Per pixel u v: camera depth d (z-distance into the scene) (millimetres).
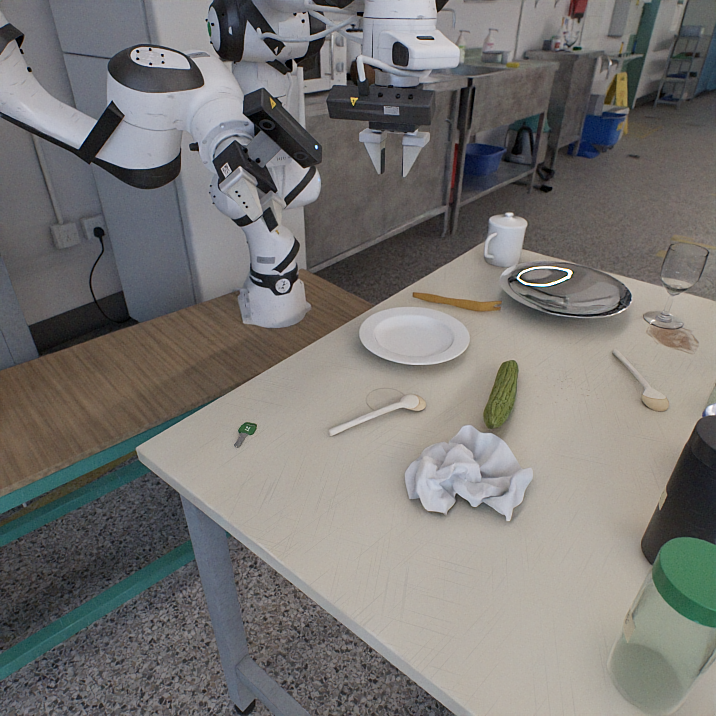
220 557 855
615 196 4181
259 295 1342
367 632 525
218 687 1174
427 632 523
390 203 2879
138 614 1310
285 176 1167
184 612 1316
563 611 543
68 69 1894
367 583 566
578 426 779
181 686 1175
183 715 1128
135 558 1440
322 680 1189
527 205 3969
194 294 2025
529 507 653
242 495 663
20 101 695
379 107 621
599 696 477
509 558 593
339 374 879
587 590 562
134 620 1298
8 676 1188
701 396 842
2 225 1986
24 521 1368
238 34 946
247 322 1383
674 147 5627
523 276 1125
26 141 1950
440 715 1134
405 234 3448
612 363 916
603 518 641
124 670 1201
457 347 910
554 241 3381
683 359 929
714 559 414
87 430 1040
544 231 3525
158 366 1223
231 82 727
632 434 766
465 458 665
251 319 1386
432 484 655
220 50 973
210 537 817
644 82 7616
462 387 854
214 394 1144
